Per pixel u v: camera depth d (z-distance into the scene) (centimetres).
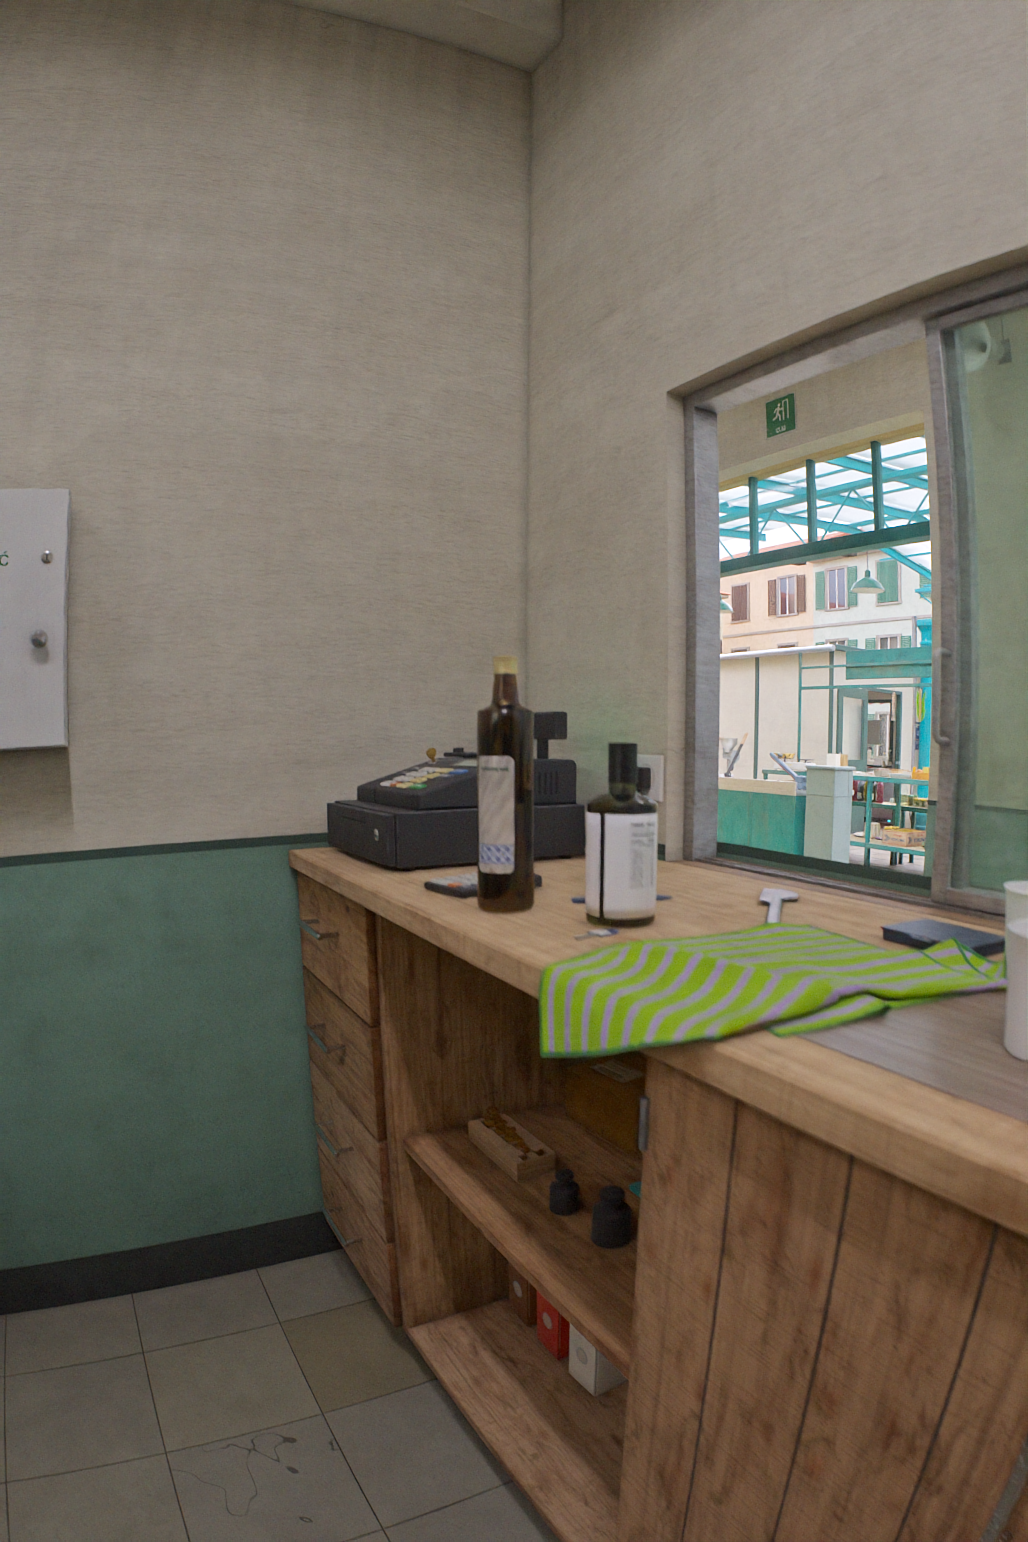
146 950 154.2
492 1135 132.1
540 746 154.0
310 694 163.9
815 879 129.1
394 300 156.0
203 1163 165.8
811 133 95.3
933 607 292.9
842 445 331.8
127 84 112.9
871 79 83.0
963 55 69.7
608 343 148.2
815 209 99.1
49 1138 147.6
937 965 76.9
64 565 122.2
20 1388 124.2
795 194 101.5
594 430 155.9
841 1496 50.5
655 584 145.6
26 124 105.3
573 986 74.1
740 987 68.6
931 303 91.1
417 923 106.2
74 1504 100.3
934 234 83.8
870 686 834.6
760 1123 57.4
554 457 169.6
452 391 167.3
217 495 146.6
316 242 144.2
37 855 140.3
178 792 153.2
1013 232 74.3
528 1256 103.9
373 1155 140.6
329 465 157.0
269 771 162.1
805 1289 53.9
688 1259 65.6
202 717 153.3
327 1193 176.3
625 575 152.9
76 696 139.8
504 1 134.5
